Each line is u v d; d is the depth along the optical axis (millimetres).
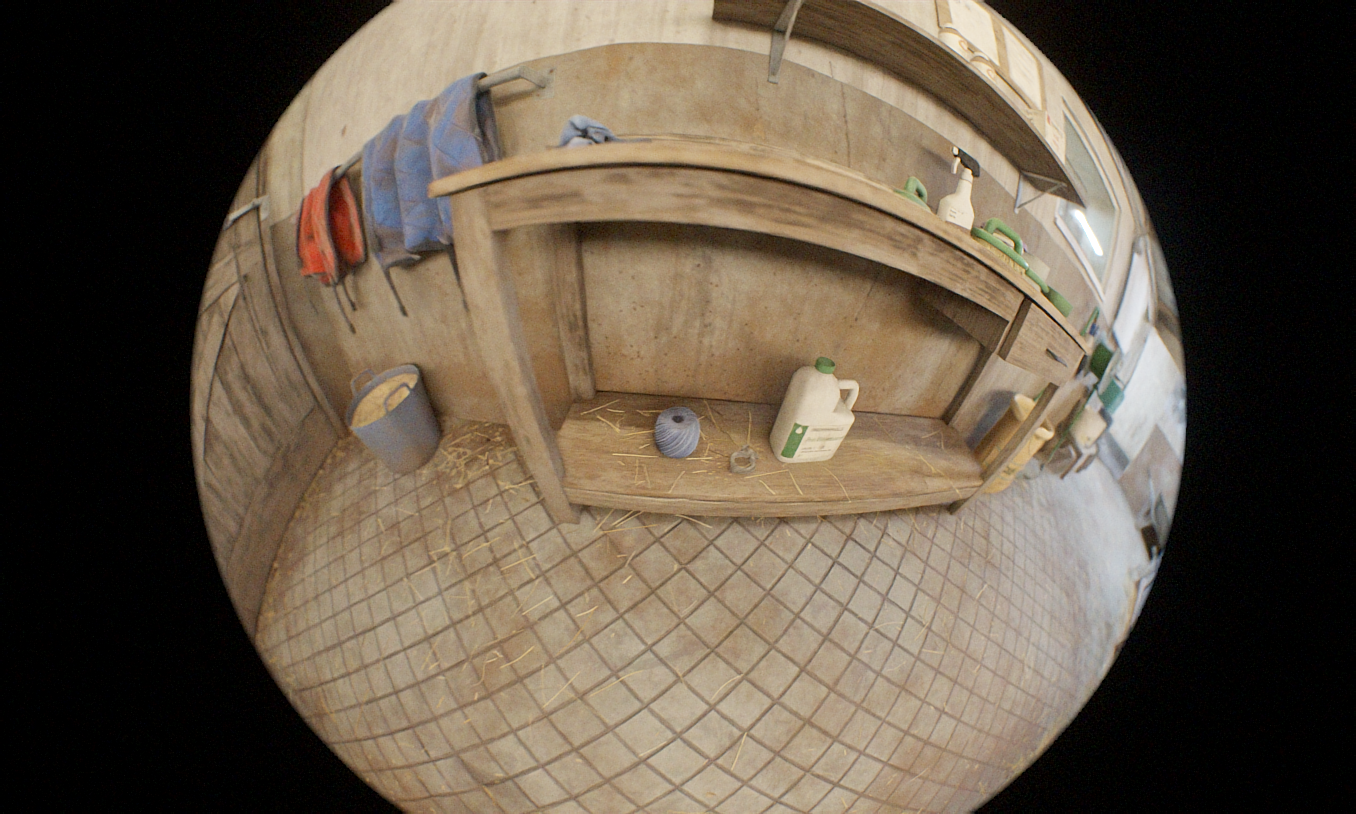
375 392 723
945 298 503
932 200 474
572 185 257
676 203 276
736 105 407
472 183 220
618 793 216
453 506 733
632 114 424
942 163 395
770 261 652
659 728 376
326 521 479
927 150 385
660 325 778
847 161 464
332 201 293
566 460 691
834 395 605
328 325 651
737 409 901
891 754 229
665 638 560
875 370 846
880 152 428
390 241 419
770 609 628
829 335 777
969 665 362
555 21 209
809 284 684
